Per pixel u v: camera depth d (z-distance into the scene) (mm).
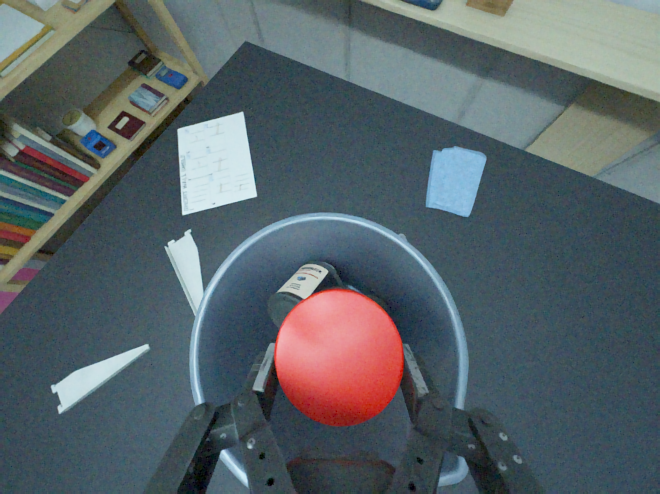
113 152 1040
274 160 650
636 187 934
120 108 1111
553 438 430
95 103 1135
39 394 532
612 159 837
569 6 611
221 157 668
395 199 587
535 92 867
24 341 570
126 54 1173
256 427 99
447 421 99
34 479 486
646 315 471
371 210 584
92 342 554
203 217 620
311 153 646
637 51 554
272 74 739
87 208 1388
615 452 417
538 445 429
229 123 699
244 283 333
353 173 617
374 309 135
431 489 75
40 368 548
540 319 485
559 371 458
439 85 1046
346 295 138
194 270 578
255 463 83
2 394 539
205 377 264
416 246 550
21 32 711
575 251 516
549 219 540
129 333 552
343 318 136
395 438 266
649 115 719
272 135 674
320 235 335
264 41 1429
